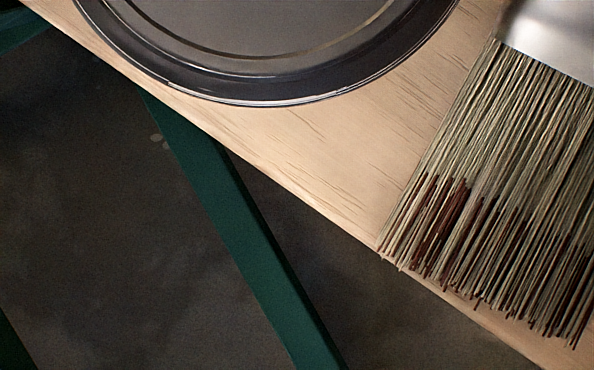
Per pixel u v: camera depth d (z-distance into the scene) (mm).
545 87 280
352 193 305
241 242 1078
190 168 1068
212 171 1067
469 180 289
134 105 1201
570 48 274
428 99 299
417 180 289
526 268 289
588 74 276
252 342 1242
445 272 289
